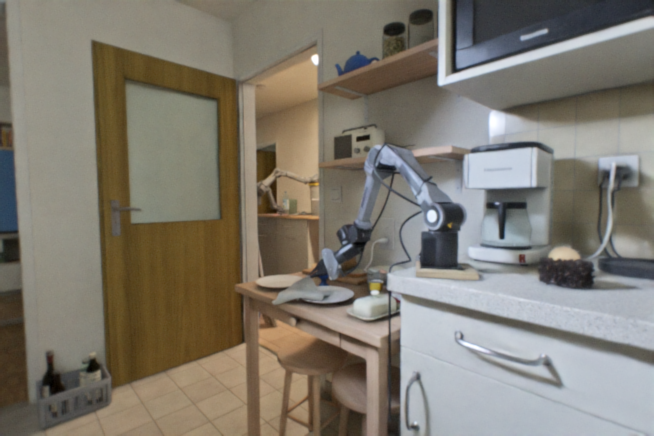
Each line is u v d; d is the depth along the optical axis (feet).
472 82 2.963
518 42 2.574
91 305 6.532
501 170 2.932
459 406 2.406
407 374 2.718
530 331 2.051
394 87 4.932
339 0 5.651
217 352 7.969
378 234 5.267
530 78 2.878
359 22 5.358
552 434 1.990
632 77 2.878
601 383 1.811
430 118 4.535
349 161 4.578
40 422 5.283
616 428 1.773
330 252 3.980
